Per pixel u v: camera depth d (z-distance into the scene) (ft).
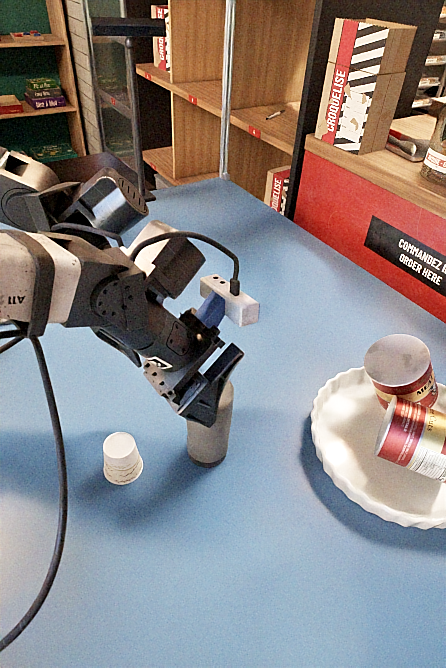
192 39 5.481
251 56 4.617
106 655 1.518
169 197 4.297
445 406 2.377
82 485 1.988
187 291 3.138
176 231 1.280
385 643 1.576
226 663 1.514
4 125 9.480
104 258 1.164
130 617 1.606
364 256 3.700
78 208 1.633
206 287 1.691
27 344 2.665
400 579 1.740
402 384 2.040
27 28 8.695
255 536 1.846
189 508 1.926
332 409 2.345
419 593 1.704
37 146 10.066
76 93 8.978
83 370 2.521
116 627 1.581
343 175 3.615
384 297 3.176
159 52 6.224
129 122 8.738
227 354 1.593
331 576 1.739
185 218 3.978
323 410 2.337
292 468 2.095
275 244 3.689
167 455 2.122
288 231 3.869
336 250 3.971
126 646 1.539
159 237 1.253
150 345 1.457
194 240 3.687
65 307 1.094
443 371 2.629
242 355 1.582
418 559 1.801
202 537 1.834
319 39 3.418
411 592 1.706
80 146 9.800
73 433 2.196
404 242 3.302
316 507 1.953
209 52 5.684
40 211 1.553
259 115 4.746
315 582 1.720
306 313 3.000
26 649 1.522
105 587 1.678
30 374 2.482
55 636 1.553
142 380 2.481
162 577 1.712
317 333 2.846
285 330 2.857
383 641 1.580
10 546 1.777
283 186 5.085
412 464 1.952
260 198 5.856
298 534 1.859
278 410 2.357
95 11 7.356
